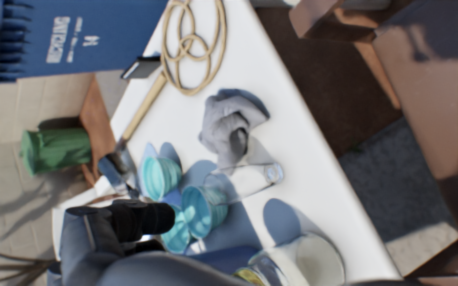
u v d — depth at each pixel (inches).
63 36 59.56
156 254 3.52
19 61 59.97
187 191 29.60
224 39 26.92
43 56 61.46
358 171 51.85
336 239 21.65
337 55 52.31
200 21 29.40
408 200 46.75
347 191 20.93
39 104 130.98
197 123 31.57
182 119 33.40
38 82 120.61
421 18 27.00
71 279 3.52
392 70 29.28
